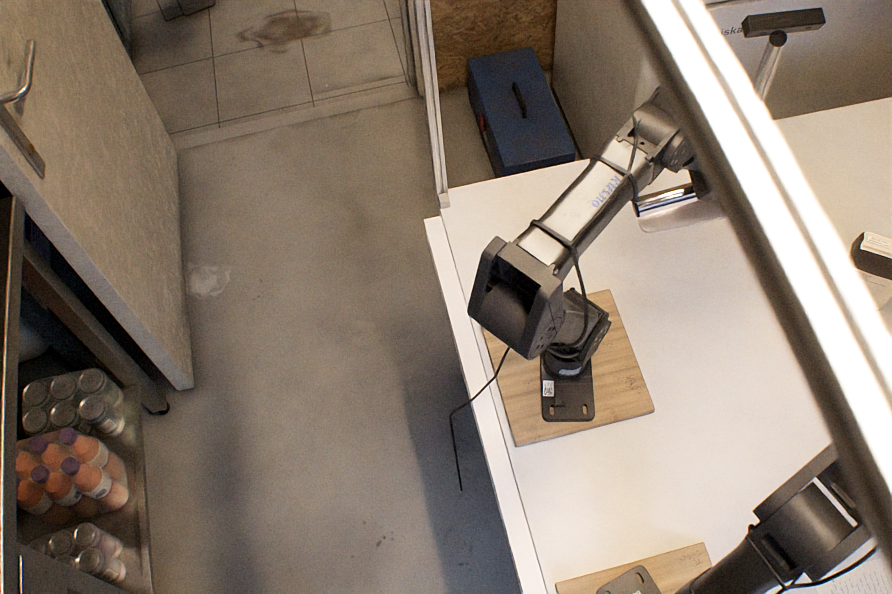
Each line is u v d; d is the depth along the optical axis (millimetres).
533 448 1177
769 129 247
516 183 1414
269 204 2340
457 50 2394
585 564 1091
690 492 1134
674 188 1099
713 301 1283
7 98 1195
